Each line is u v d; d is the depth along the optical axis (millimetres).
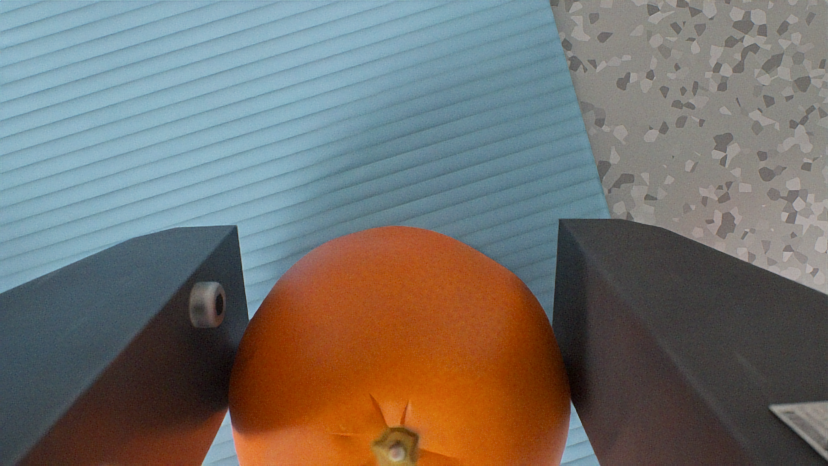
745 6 111
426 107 107
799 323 60
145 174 106
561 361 85
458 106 107
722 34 111
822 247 114
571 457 111
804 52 112
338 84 106
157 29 104
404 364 72
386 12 106
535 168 108
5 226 105
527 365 77
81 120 105
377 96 106
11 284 106
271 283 108
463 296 77
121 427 57
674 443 54
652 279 71
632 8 110
